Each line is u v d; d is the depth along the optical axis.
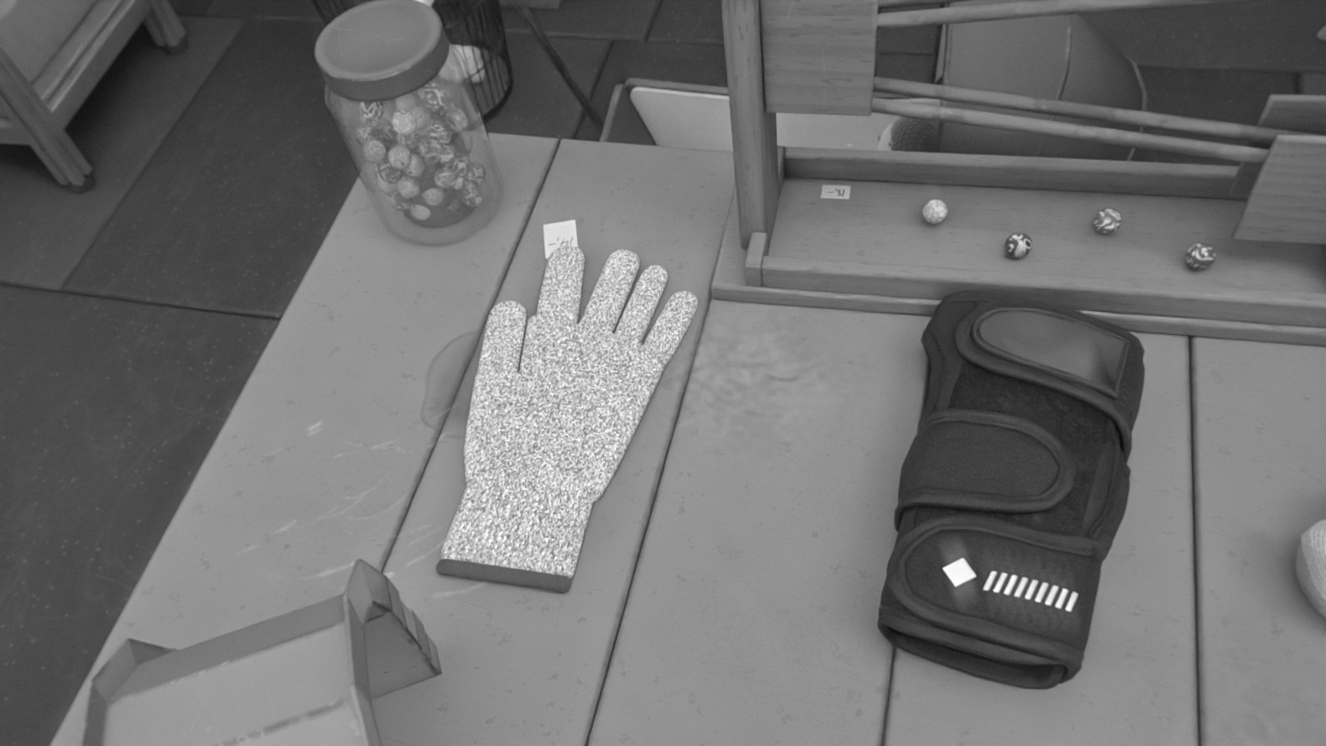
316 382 0.691
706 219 0.730
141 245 1.700
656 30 1.847
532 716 0.549
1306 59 1.617
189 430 1.478
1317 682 0.512
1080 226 0.668
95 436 1.492
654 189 0.753
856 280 0.649
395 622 0.509
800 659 0.548
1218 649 0.526
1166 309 0.617
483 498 0.614
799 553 0.582
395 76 0.637
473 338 0.696
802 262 0.653
